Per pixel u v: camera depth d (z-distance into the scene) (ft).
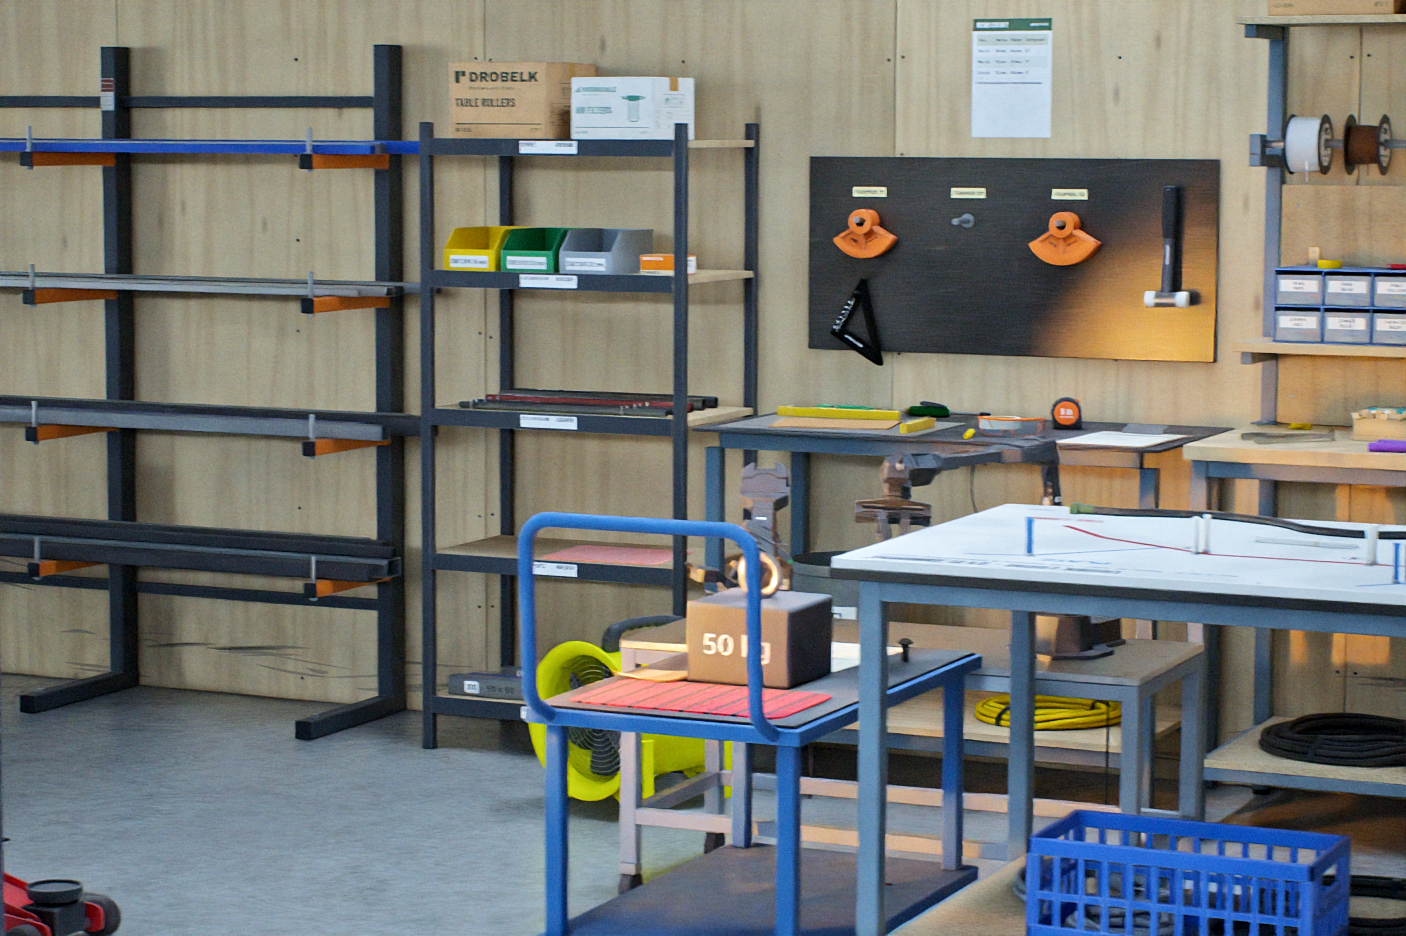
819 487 27.863
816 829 21.808
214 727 28.983
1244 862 17.753
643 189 28.309
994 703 25.880
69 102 30.604
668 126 27.071
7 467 31.502
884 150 27.317
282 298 29.991
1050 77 26.633
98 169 30.722
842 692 19.581
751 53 27.751
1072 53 26.538
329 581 28.525
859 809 18.489
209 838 24.488
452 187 29.118
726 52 27.850
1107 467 26.744
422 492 27.791
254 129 29.947
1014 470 27.093
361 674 30.011
